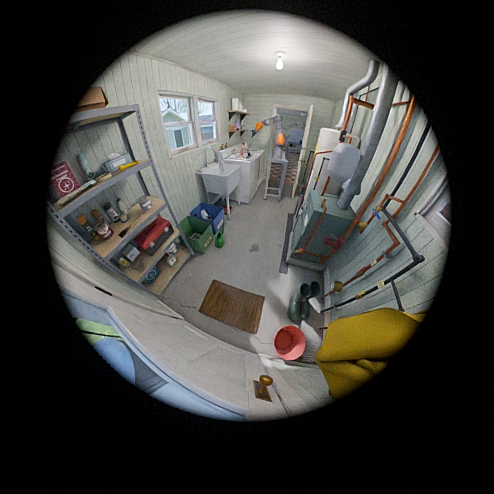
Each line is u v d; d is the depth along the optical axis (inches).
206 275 56.07
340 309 33.03
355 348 7.71
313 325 38.20
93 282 10.73
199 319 40.15
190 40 18.49
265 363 20.70
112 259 31.46
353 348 7.92
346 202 39.44
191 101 49.58
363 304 24.15
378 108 18.81
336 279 43.91
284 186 132.43
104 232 23.78
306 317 39.12
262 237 76.52
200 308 43.57
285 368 20.64
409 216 17.11
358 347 7.46
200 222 69.53
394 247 18.72
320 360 10.76
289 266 61.13
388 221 22.55
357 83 24.89
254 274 57.81
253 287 52.68
